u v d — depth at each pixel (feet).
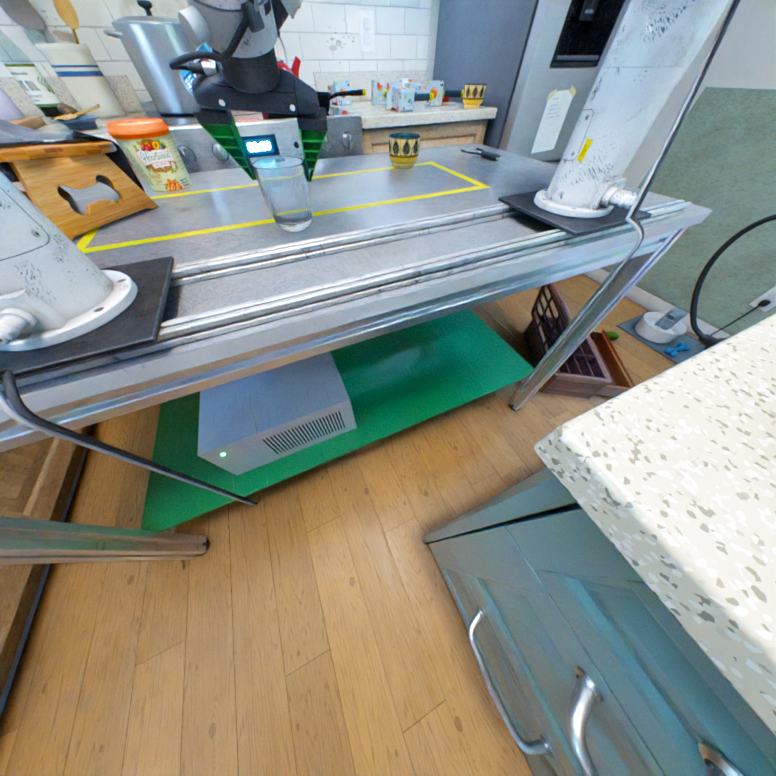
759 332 0.531
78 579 2.555
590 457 0.367
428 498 3.010
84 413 0.885
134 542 1.957
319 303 0.945
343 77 3.920
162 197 1.818
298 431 2.310
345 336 1.127
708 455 0.365
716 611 0.277
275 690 2.090
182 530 2.820
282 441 2.328
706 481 0.343
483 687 2.091
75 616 2.382
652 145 4.484
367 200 1.744
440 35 3.896
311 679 2.126
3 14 2.617
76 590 2.502
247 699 2.062
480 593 1.357
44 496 2.624
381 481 3.137
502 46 3.141
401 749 1.905
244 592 2.483
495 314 5.224
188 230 1.444
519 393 3.492
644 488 0.338
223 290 1.050
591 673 0.659
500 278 1.215
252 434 2.062
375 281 0.973
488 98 3.531
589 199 1.269
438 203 1.695
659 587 0.329
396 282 1.029
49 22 2.740
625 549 0.357
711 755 0.408
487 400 3.883
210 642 2.268
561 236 1.227
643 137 1.100
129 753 1.903
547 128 3.547
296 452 2.605
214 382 1.009
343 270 1.146
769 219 0.949
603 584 0.541
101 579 2.554
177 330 0.800
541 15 2.689
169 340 0.820
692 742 0.472
